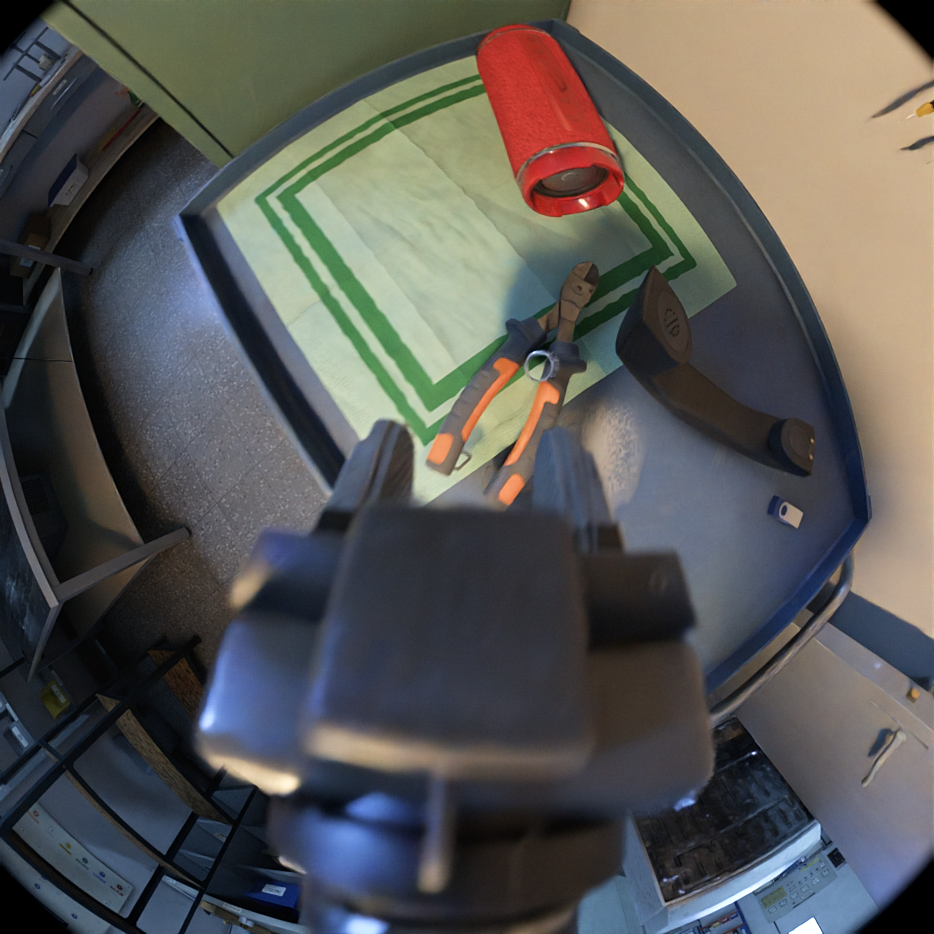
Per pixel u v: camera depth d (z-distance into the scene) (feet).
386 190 0.761
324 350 0.819
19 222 1.820
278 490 3.645
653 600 0.200
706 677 0.922
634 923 2.897
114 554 3.012
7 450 1.439
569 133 0.506
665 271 0.781
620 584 0.211
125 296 3.327
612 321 0.804
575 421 0.839
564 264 0.787
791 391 0.815
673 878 1.693
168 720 4.323
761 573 0.891
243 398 3.520
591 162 0.521
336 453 0.855
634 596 0.203
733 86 0.474
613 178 0.606
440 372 0.824
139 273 3.287
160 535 3.758
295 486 3.637
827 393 0.809
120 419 3.559
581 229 0.773
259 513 3.683
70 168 1.837
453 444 0.751
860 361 0.743
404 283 0.796
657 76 0.673
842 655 0.893
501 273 0.791
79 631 3.265
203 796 2.431
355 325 0.811
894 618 0.811
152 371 3.476
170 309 3.373
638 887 2.090
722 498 0.860
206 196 0.712
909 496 0.665
